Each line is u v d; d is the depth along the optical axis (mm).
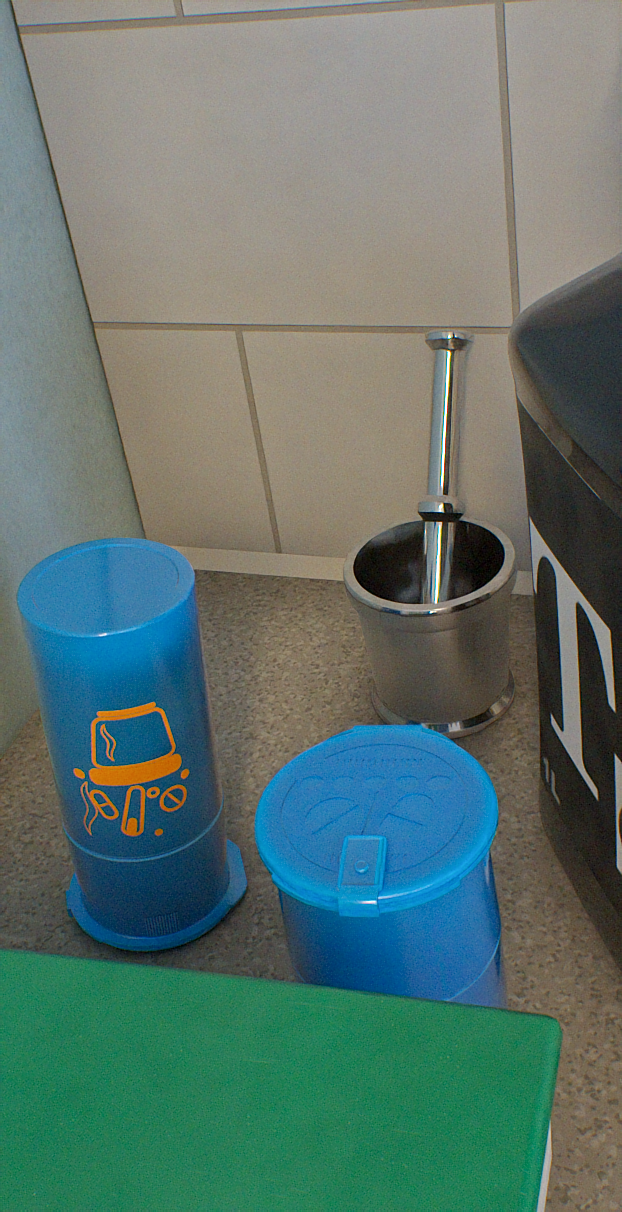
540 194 449
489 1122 215
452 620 442
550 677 382
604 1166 345
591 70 423
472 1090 219
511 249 462
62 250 515
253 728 493
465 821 287
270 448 540
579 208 448
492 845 433
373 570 480
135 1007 242
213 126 472
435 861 280
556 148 439
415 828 288
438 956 290
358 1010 234
